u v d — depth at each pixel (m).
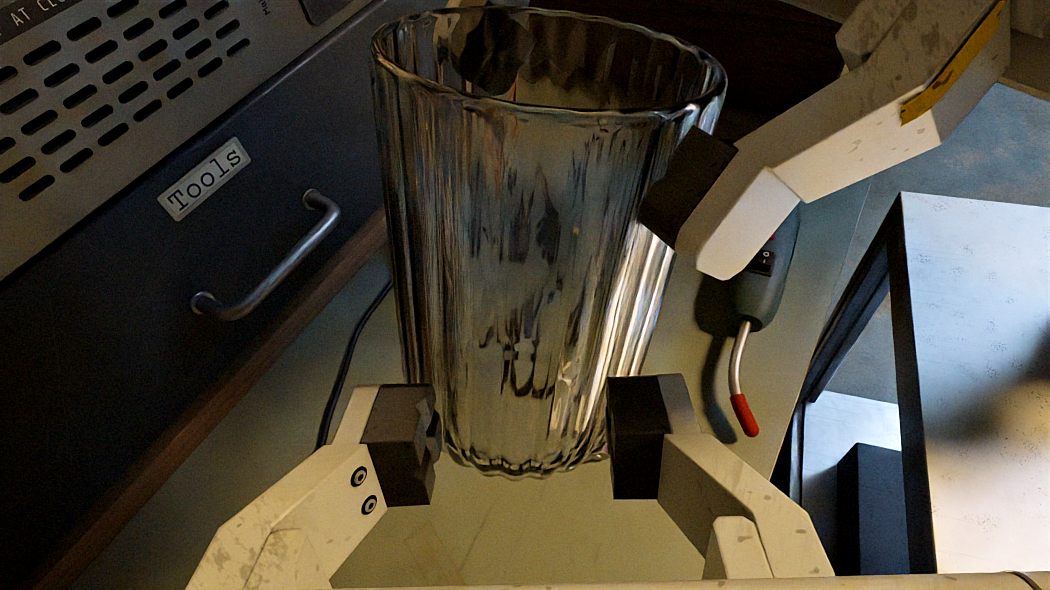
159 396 0.335
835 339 0.900
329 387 0.382
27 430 0.278
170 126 0.289
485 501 0.326
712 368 0.361
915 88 0.068
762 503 0.081
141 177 0.288
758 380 0.353
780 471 1.147
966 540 0.463
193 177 0.305
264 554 0.078
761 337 0.371
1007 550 0.456
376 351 0.395
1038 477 0.486
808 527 0.077
